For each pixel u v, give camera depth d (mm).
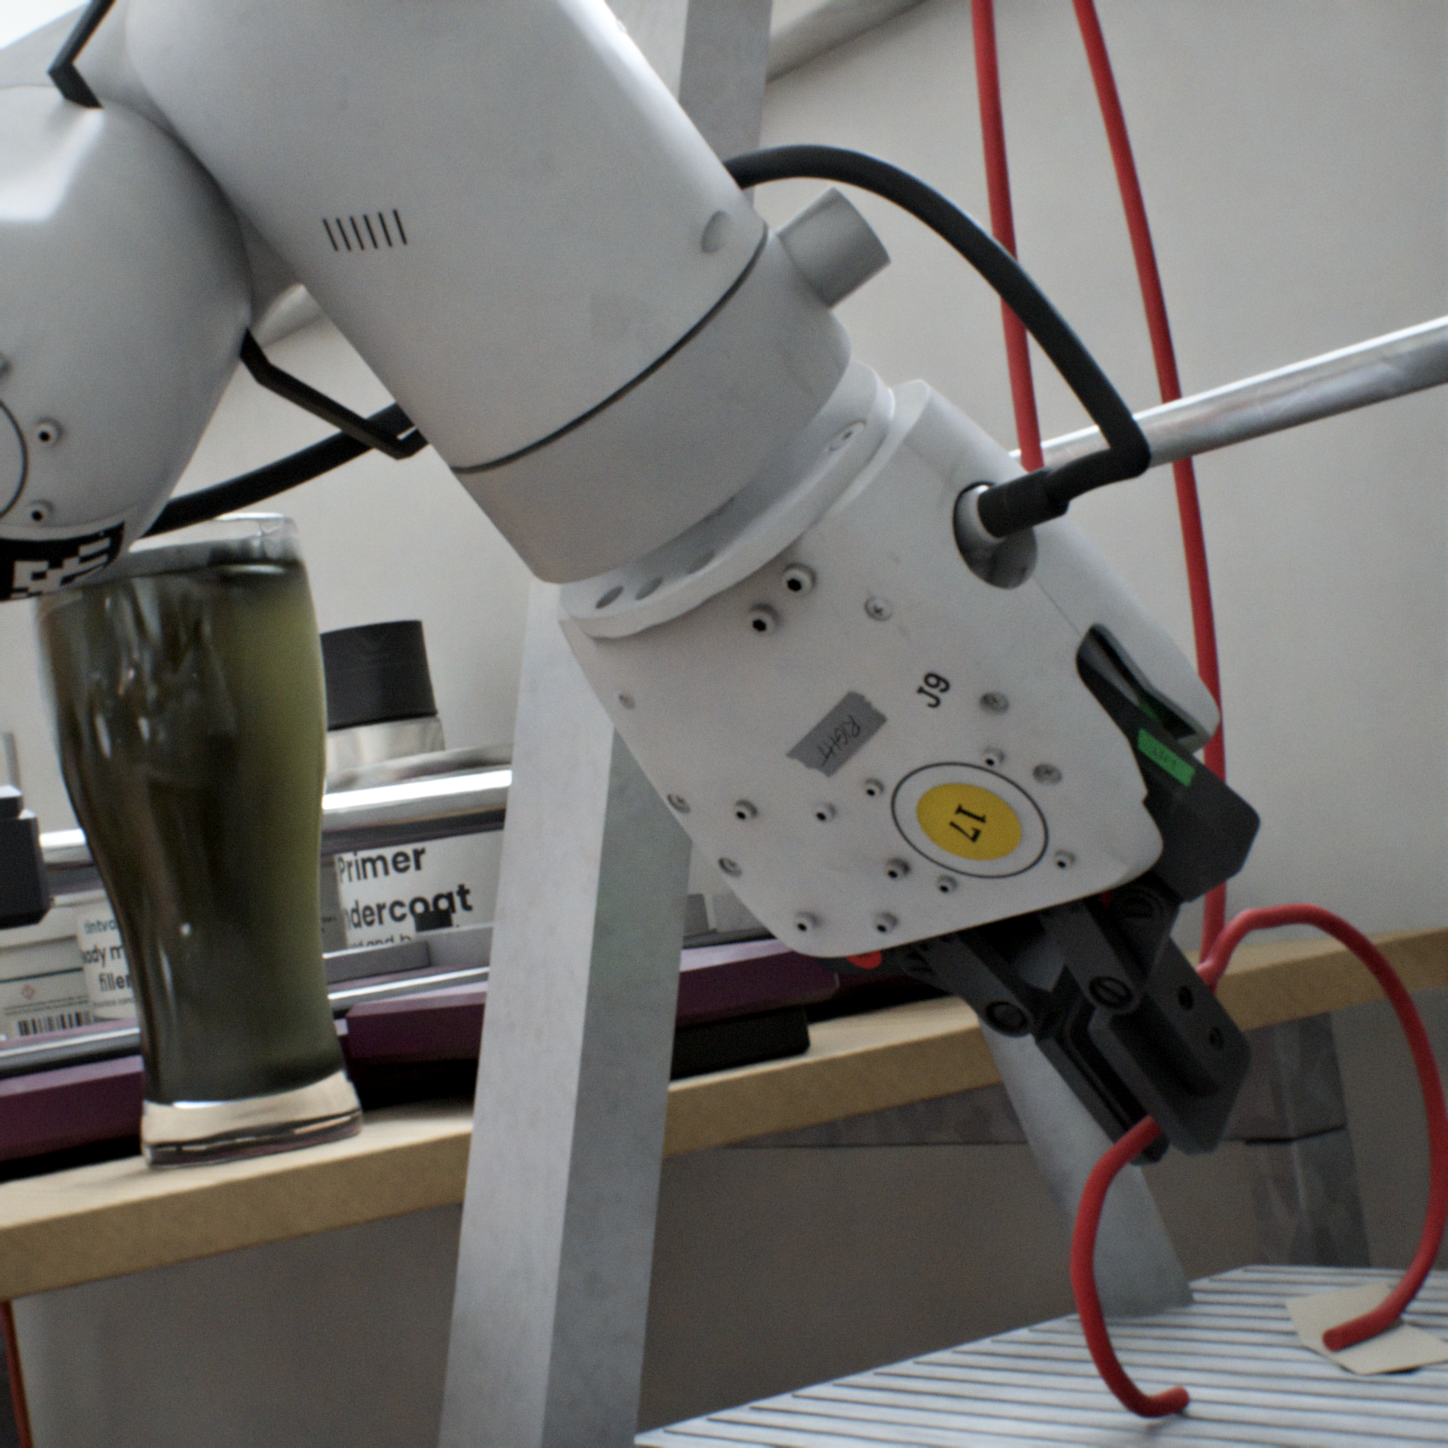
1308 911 708
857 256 592
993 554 603
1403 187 1024
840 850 625
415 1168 795
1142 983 634
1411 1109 1065
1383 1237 1083
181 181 567
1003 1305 1266
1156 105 1117
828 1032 966
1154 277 713
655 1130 725
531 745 764
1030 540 594
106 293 523
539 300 553
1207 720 619
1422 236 1019
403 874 1352
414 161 542
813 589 582
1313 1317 709
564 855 740
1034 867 609
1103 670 608
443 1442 738
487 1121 749
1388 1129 1075
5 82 576
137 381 525
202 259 558
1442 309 1016
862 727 598
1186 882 617
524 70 544
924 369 1244
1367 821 1068
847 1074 869
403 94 537
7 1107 875
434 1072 949
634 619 586
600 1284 713
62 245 521
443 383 566
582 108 551
